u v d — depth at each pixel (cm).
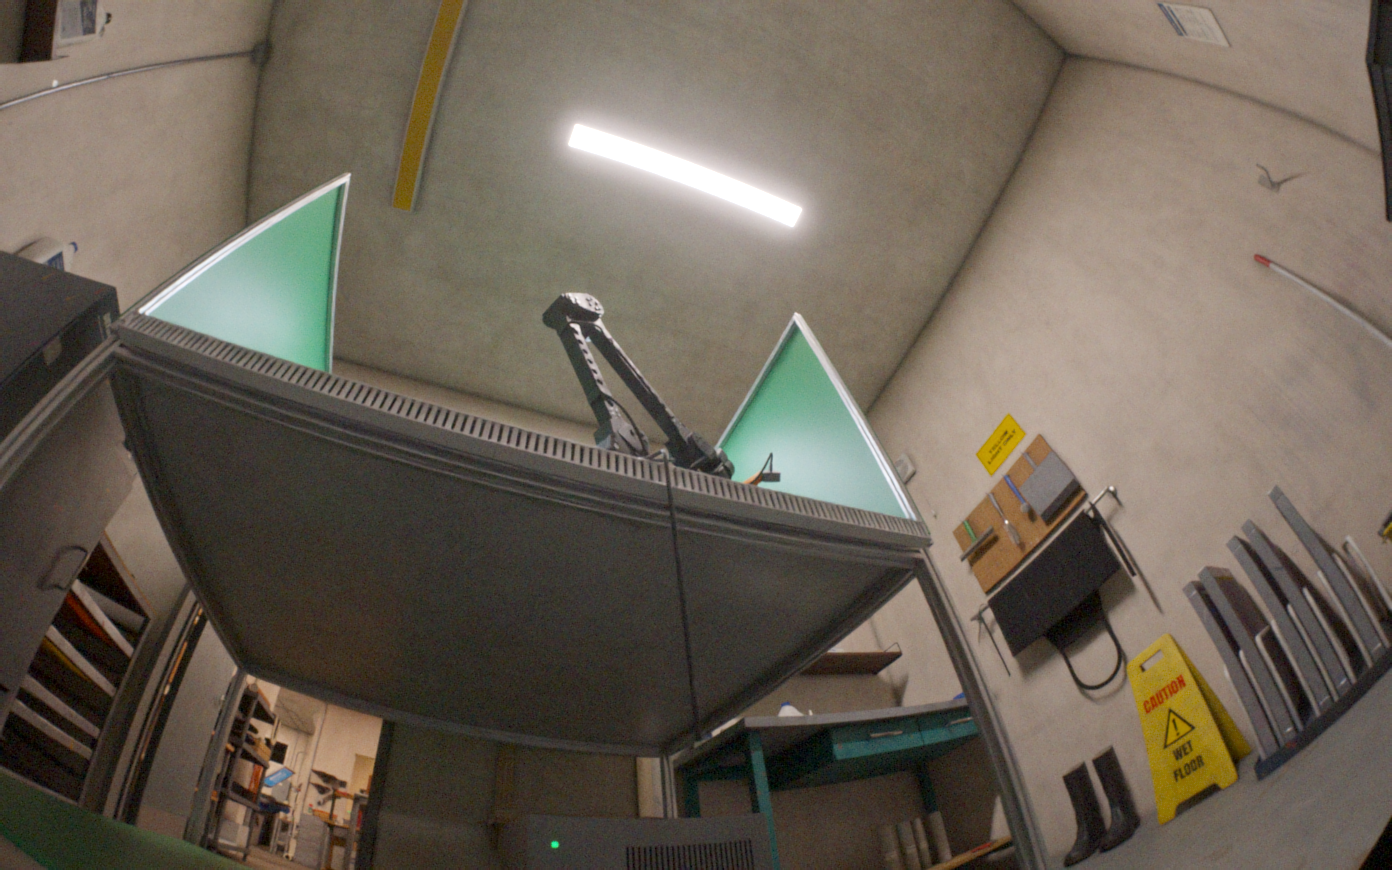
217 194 199.9
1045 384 200.5
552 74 212.3
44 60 56.2
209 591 94.0
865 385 325.2
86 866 13.8
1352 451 46.9
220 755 94.2
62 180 93.4
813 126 229.2
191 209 182.0
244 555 84.8
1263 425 87.0
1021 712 155.6
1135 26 113.2
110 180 119.3
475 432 65.5
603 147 229.5
